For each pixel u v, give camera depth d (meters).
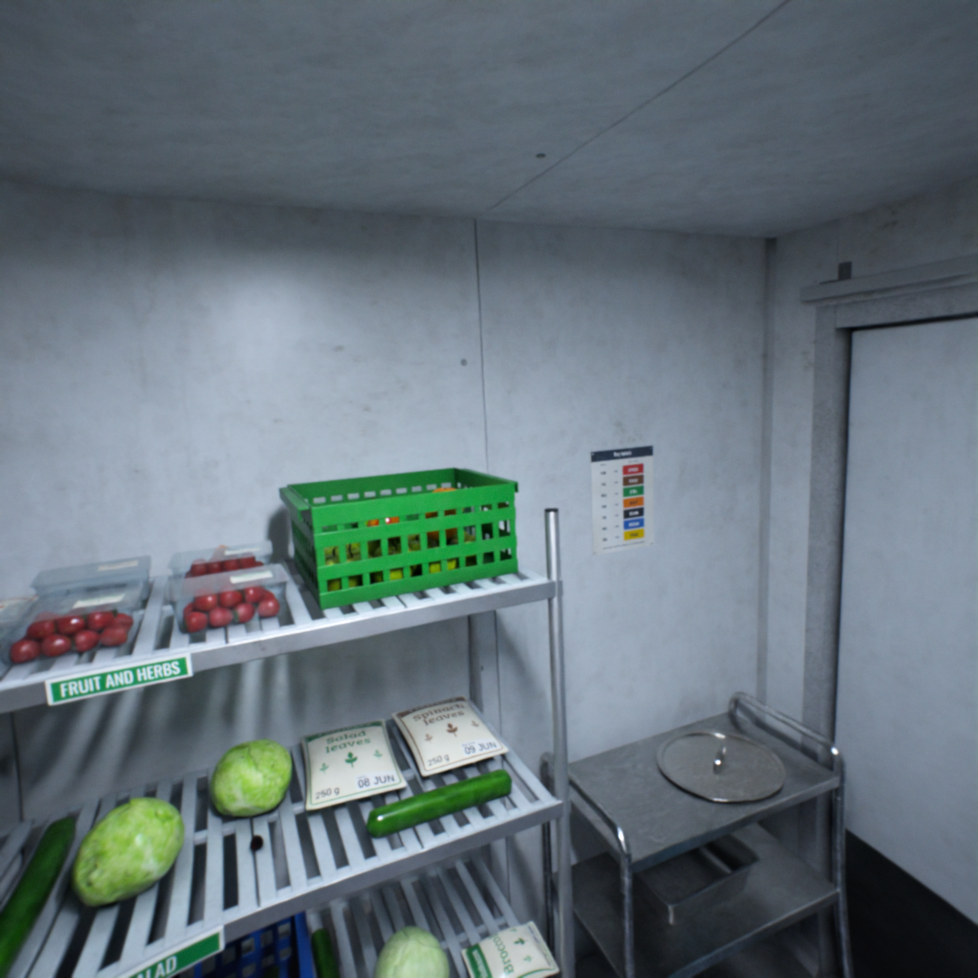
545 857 1.739
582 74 0.813
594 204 1.419
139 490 1.280
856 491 1.767
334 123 0.926
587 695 1.811
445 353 1.507
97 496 1.251
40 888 1.024
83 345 1.210
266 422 1.362
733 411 1.902
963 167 1.332
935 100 0.994
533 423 1.629
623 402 1.736
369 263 1.410
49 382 1.196
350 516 1.022
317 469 1.418
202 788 1.344
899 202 1.531
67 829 1.138
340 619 0.984
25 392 1.183
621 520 1.781
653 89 0.866
